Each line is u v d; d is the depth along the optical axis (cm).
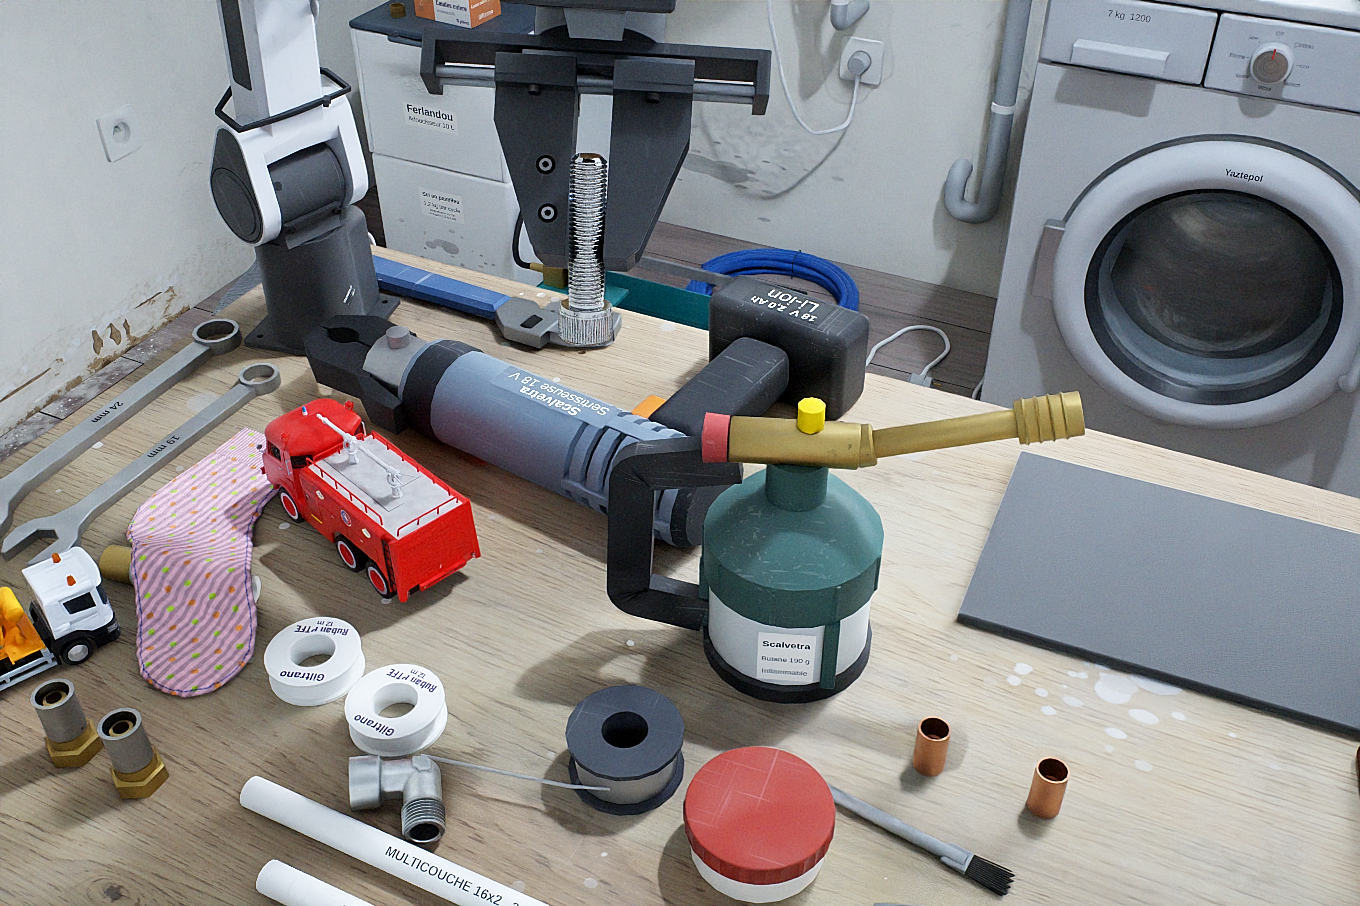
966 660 73.5
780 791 62.4
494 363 85.7
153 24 240.2
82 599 73.6
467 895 60.2
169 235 257.6
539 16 56.0
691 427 82.1
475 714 70.4
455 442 85.8
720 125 276.0
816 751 68.4
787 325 88.8
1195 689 71.5
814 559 65.9
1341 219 169.5
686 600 72.8
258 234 90.5
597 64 56.0
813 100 263.3
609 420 80.4
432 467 87.4
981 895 61.7
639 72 55.3
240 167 87.7
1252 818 65.1
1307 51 163.9
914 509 83.9
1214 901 61.4
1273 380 188.0
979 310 266.2
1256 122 171.7
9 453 229.1
